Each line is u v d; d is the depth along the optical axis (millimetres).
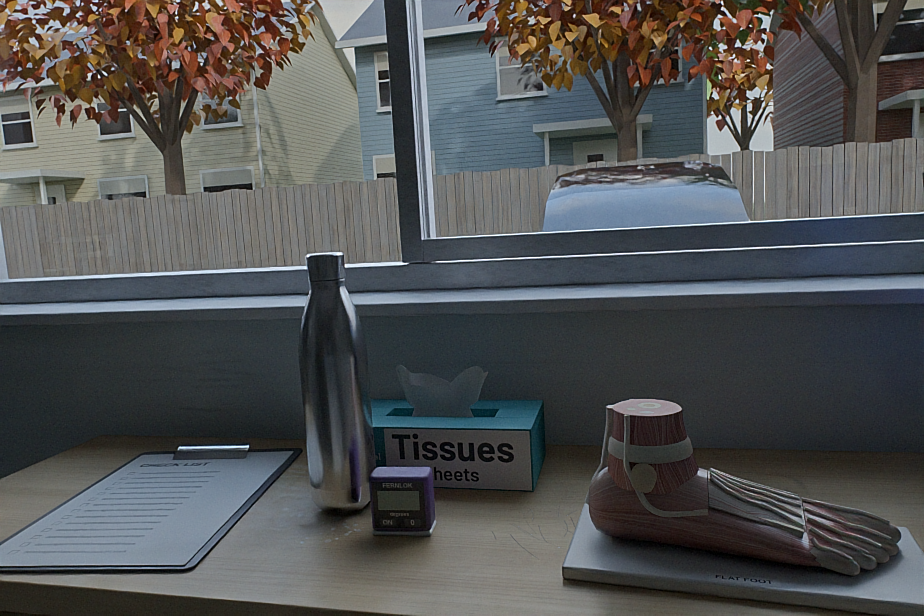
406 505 652
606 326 877
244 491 783
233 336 1005
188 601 573
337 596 560
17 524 741
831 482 723
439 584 569
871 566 522
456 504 724
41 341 1088
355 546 644
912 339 796
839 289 791
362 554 628
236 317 975
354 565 609
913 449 812
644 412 572
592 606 524
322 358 679
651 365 870
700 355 854
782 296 802
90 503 775
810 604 505
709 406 860
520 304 876
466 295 951
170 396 1045
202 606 570
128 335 1048
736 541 541
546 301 868
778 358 833
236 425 1025
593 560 569
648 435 563
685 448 569
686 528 557
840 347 815
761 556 535
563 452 860
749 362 842
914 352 798
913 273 961
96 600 596
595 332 881
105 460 935
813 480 731
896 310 796
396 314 918
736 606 513
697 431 868
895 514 643
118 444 1003
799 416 837
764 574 532
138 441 1011
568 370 896
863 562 523
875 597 493
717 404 858
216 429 1034
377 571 596
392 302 922
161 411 1053
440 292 1008
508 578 572
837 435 830
